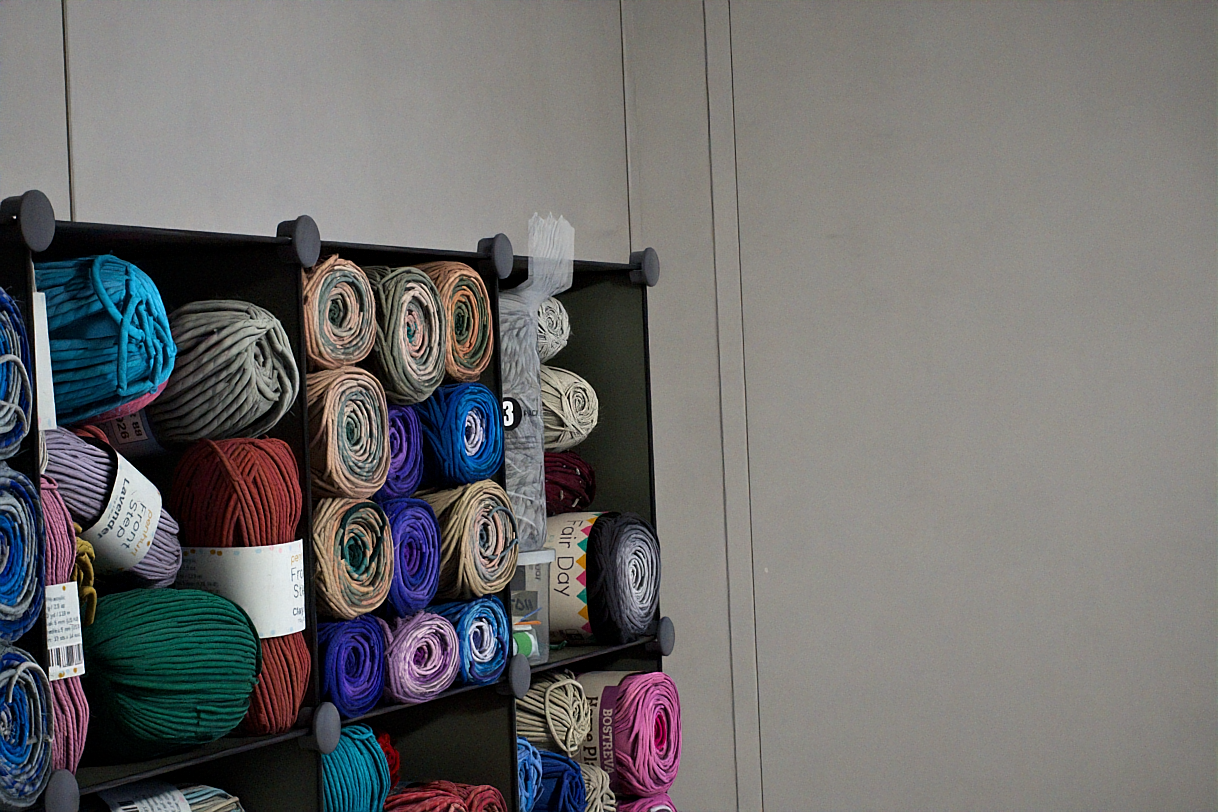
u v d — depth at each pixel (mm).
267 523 1730
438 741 2085
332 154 2644
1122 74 3164
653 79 3370
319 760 1777
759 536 3332
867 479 3282
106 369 1592
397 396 1888
